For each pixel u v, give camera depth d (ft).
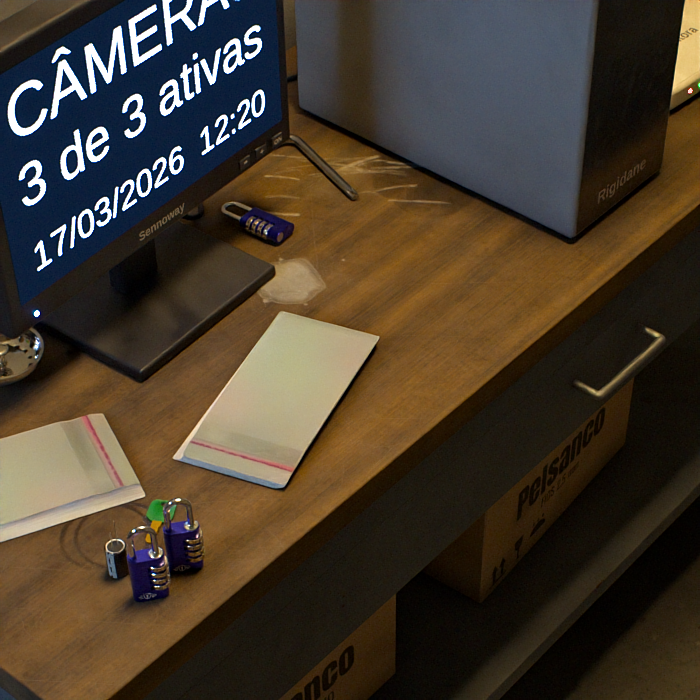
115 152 4.792
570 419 5.903
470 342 5.266
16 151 4.446
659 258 5.759
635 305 5.888
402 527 5.238
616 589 7.912
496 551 6.778
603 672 7.559
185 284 5.377
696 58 6.278
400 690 6.573
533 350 5.298
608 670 7.568
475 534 6.625
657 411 7.740
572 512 7.273
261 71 5.219
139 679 4.334
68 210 4.729
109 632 4.411
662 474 7.448
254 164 5.412
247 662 4.843
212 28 4.921
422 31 5.515
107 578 4.545
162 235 5.558
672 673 7.561
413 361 5.197
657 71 5.519
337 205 5.769
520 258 5.575
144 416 5.002
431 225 5.697
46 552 4.608
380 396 5.081
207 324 5.264
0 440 4.858
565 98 5.270
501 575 6.951
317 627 5.094
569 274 5.518
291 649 5.026
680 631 7.736
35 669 4.320
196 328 5.229
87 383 5.102
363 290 5.442
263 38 5.153
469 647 6.731
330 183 5.861
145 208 5.023
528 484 6.756
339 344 5.185
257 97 5.261
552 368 5.552
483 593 6.862
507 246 5.620
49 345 5.224
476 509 5.623
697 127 6.148
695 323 8.195
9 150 4.422
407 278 5.490
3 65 4.270
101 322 5.236
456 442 5.237
